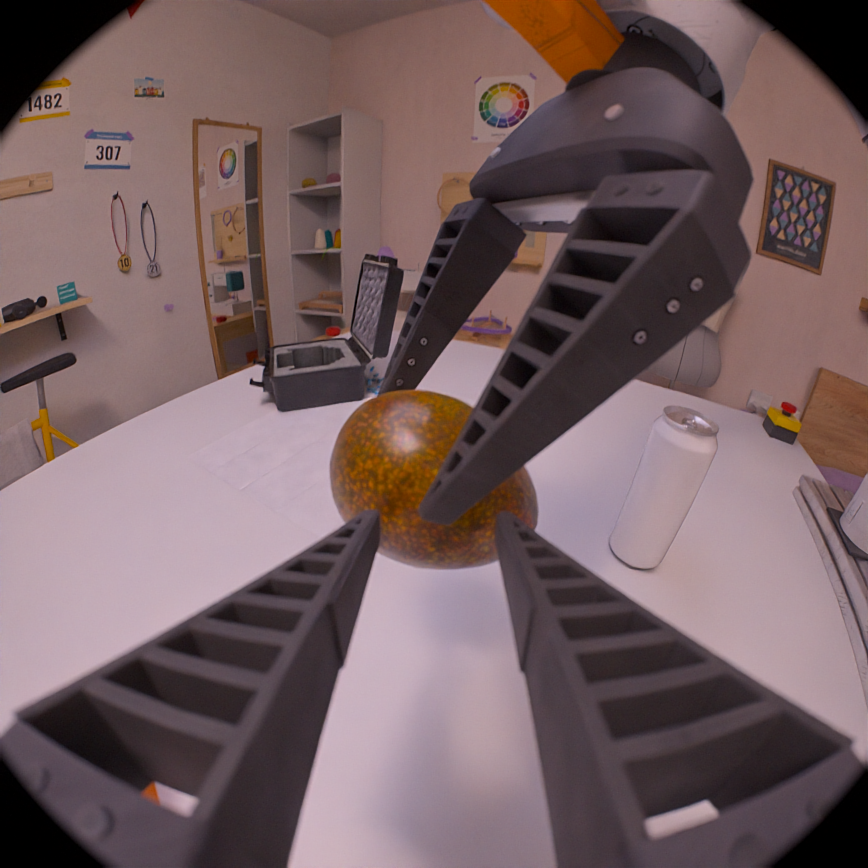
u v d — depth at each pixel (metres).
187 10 0.697
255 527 0.383
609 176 0.078
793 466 0.538
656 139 0.061
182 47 0.802
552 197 0.116
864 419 1.077
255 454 0.509
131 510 0.381
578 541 0.387
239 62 1.060
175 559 0.328
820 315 1.077
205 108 1.067
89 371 1.093
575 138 0.084
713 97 0.102
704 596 0.311
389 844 0.146
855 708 0.161
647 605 0.308
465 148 1.497
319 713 0.056
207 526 0.376
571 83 0.099
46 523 0.332
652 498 0.308
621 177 0.074
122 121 0.797
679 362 1.184
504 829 0.155
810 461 0.557
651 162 0.068
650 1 0.061
